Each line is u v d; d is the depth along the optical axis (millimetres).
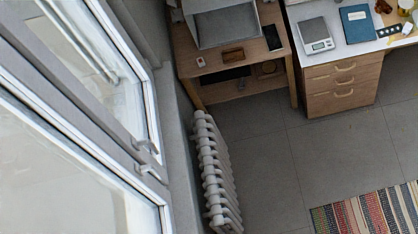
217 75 2985
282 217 2988
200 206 2394
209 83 2965
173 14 2644
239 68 3001
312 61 2543
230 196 2613
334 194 3037
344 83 2773
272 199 3030
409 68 3351
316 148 3148
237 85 2967
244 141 3170
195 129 2468
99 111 1404
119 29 1816
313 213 2992
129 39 1929
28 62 1081
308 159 3122
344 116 3227
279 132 3190
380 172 3086
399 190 3038
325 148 3147
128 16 1893
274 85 2964
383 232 2945
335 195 3035
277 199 3029
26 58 1068
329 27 2617
